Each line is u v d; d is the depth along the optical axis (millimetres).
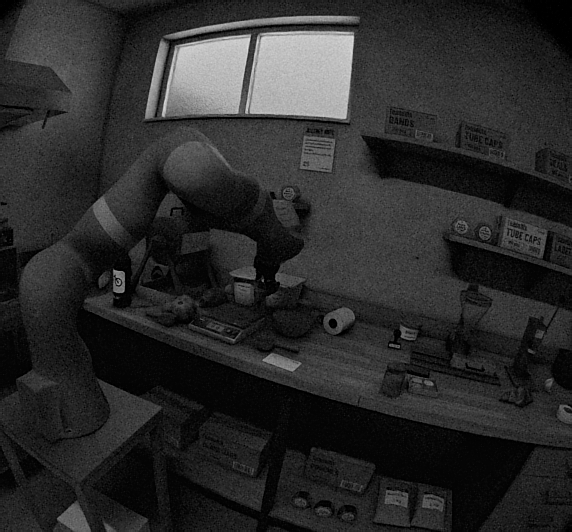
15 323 1040
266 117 1508
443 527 1079
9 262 1307
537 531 745
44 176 1616
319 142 1451
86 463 643
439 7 1051
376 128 1346
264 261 1090
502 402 896
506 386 1002
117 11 1546
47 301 613
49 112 1108
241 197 752
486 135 1008
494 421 794
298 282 1480
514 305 1251
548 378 1063
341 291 1565
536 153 1023
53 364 674
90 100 1729
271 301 1470
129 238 678
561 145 996
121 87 1823
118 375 2303
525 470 760
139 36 1697
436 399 916
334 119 1389
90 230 644
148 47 1689
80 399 733
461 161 1160
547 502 726
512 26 919
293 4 1320
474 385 1007
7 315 1024
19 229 1548
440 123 1228
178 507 1366
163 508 1025
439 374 1077
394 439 1598
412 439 1559
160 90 1825
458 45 1083
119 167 1935
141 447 1490
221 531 1270
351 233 1493
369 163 1395
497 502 831
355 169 1425
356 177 1431
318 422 1749
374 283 1497
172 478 1547
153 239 1338
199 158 622
